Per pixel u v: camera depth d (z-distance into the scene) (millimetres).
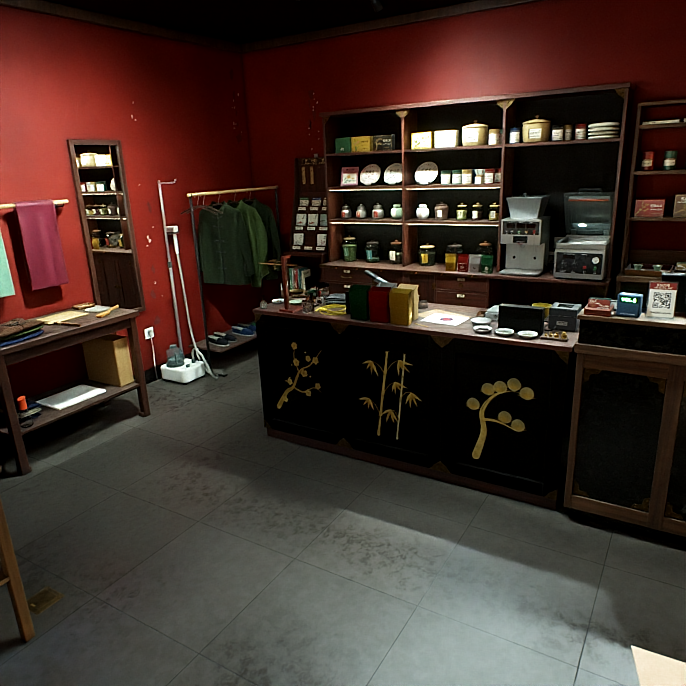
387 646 2090
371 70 4647
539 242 4000
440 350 2911
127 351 4007
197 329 5197
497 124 4250
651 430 2447
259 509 2960
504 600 2282
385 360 3109
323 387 3390
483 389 2854
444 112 4427
